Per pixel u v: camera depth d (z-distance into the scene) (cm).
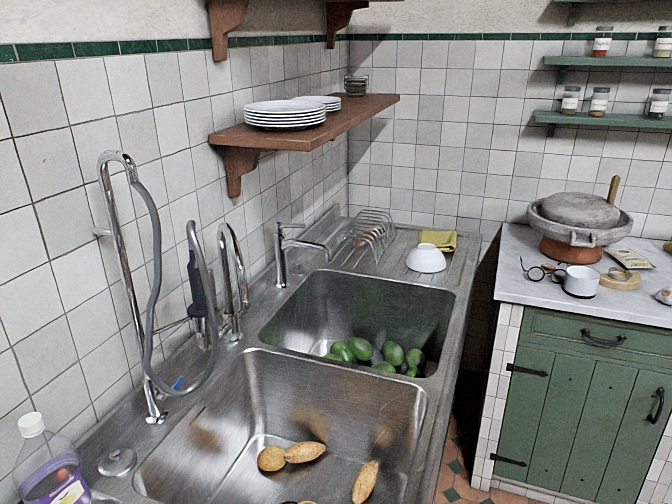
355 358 161.6
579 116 163.8
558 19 163.9
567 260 162.1
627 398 148.0
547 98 174.6
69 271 80.6
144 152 93.2
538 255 169.0
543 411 160.4
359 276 157.1
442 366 113.9
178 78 99.5
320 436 124.8
